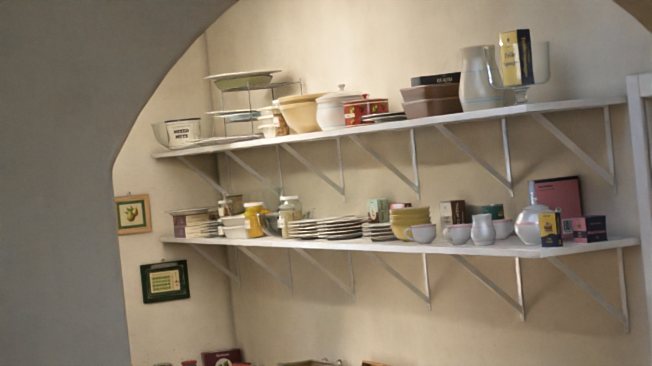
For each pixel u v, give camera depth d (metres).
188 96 8.488
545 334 5.520
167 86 8.448
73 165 2.818
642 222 4.877
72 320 2.812
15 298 2.777
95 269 2.829
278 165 7.703
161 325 8.410
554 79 5.303
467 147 5.582
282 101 6.692
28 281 2.785
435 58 6.085
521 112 4.819
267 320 8.066
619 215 5.022
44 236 2.797
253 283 8.203
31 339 2.785
